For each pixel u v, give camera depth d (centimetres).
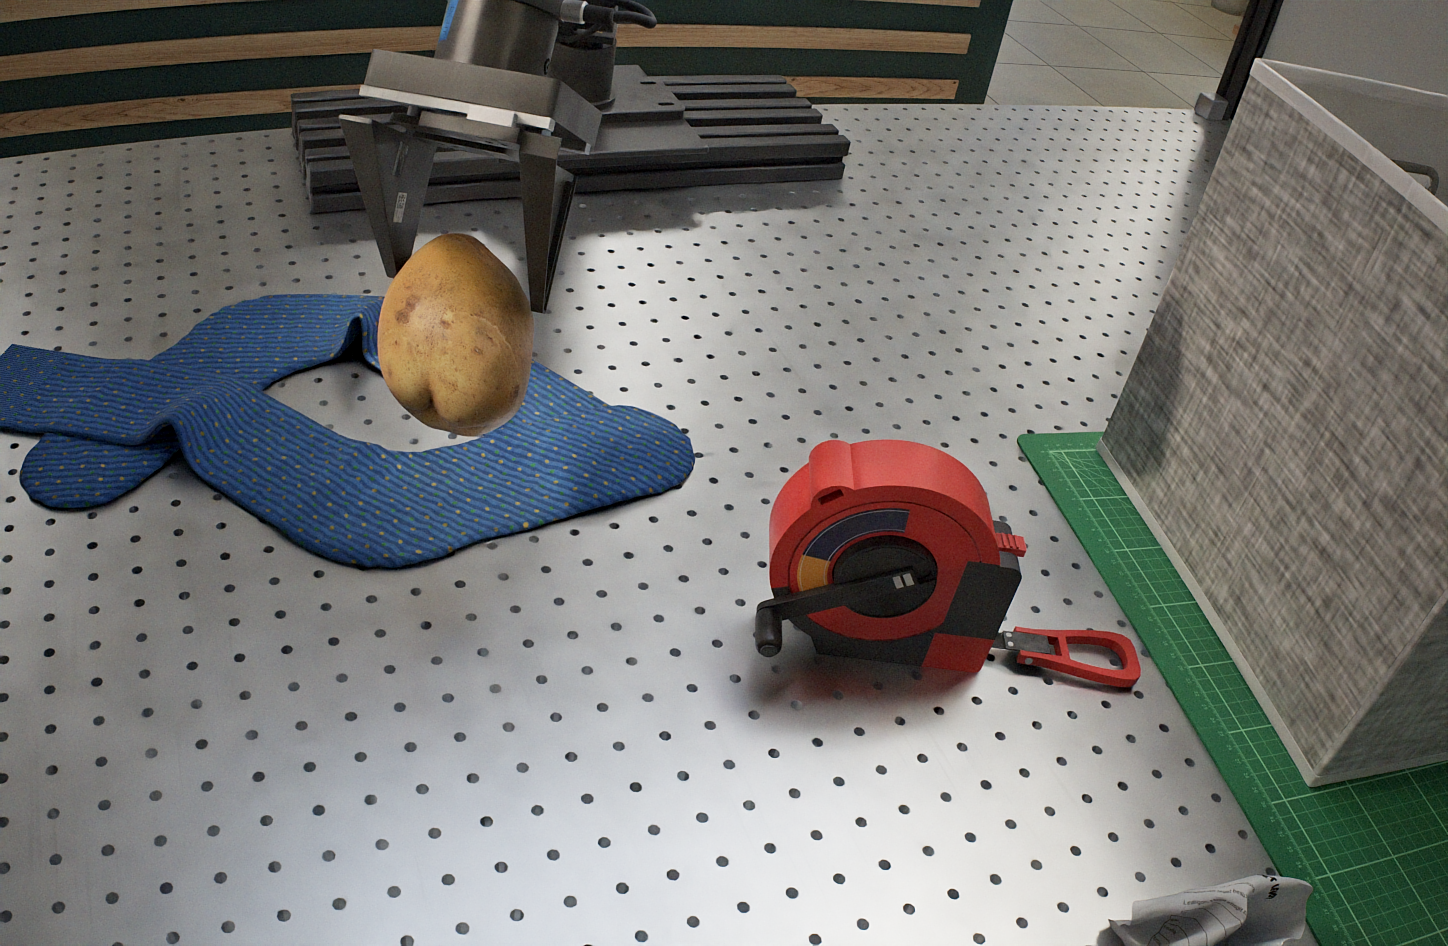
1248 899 52.3
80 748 54.1
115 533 65.0
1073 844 58.7
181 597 62.8
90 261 85.2
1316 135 61.1
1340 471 60.8
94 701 56.3
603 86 102.2
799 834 57.1
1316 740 62.5
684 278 94.2
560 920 51.8
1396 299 56.3
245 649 60.5
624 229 98.8
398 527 68.2
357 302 84.6
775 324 91.0
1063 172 122.2
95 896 48.6
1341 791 63.1
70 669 57.5
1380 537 57.9
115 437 69.6
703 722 61.5
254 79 225.9
